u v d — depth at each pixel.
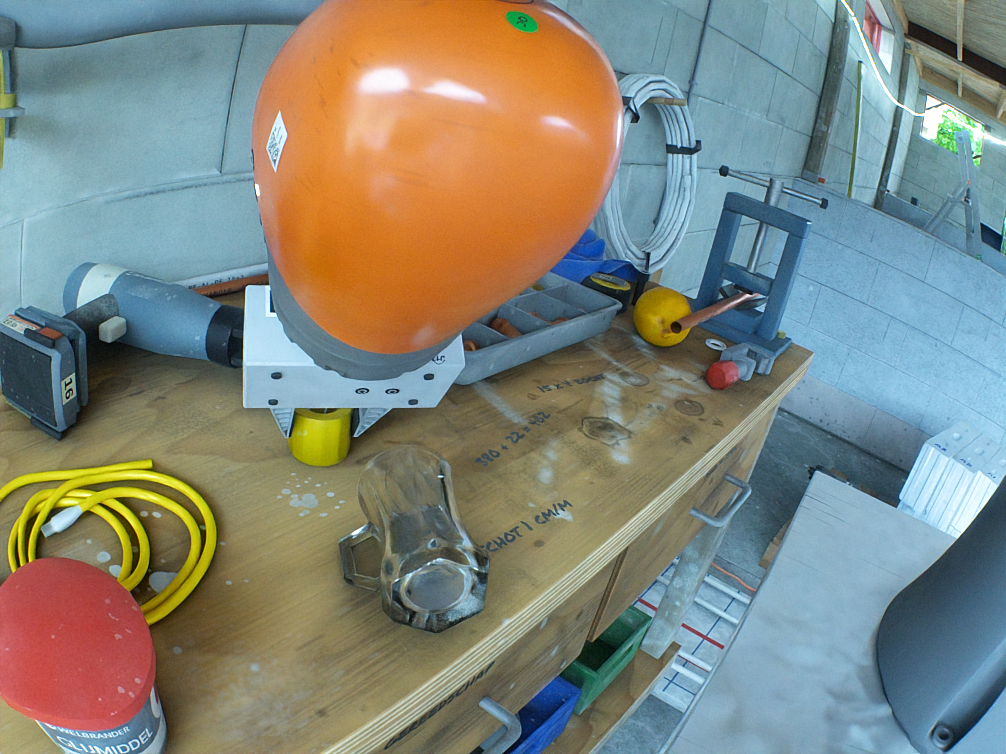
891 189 6.259
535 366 0.743
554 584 0.446
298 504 0.460
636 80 1.263
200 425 0.513
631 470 0.593
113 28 0.407
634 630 1.191
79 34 0.377
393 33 0.163
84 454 0.436
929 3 3.533
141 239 0.673
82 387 0.466
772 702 0.332
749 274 0.950
